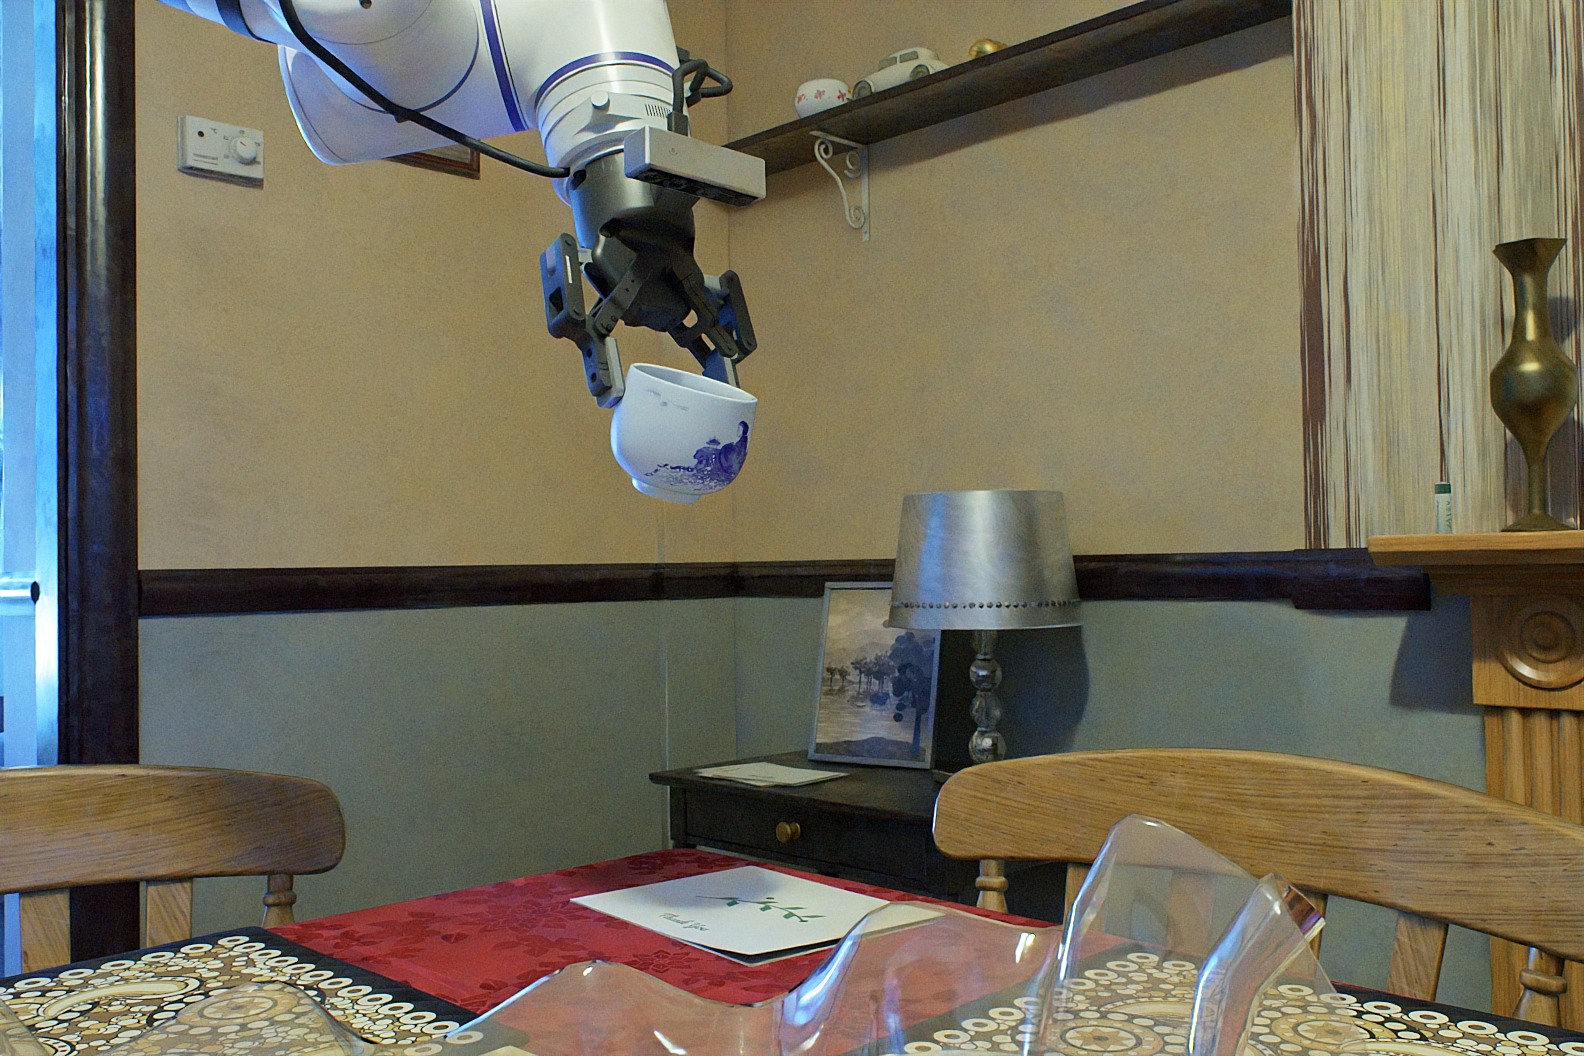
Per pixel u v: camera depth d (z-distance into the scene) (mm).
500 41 878
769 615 2640
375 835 2188
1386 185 1432
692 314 2653
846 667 2294
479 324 2346
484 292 2355
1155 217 2052
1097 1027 683
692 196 852
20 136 2035
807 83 2365
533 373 2420
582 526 2485
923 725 2188
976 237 2290
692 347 888
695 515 2644
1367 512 1445
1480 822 823
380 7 727
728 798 2094
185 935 997
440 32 790
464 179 2333
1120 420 2093
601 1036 693
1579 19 1304
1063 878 2162
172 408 1985
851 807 1881
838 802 1899
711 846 2125
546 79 879
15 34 2055
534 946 860
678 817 2175
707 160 827
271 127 2100
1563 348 1312
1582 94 1302
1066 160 2164
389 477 2221
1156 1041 662
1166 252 2038
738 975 792
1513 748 1298
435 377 2285
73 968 813
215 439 2027
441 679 2277
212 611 2009
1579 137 1303
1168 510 2034
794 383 2594
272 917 1022
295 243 2121
